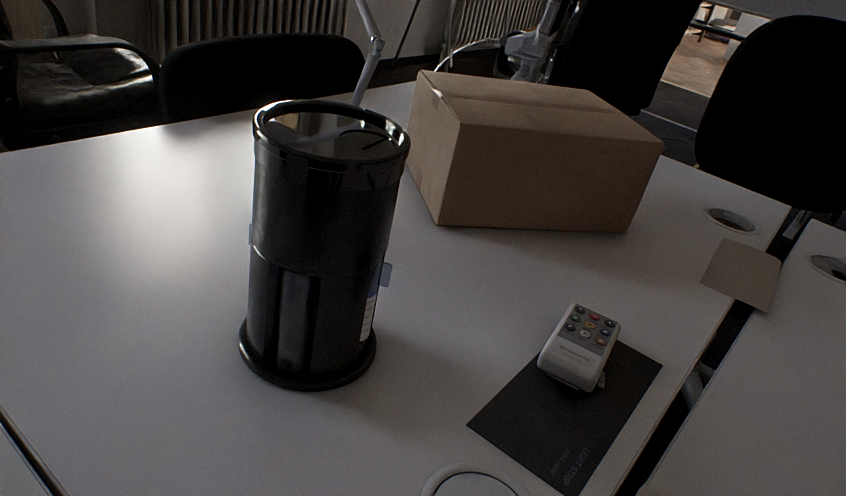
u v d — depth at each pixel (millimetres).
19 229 635
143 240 660
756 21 6770
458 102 805
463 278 714
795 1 2550
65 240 634
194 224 705
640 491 494
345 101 1174
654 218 969
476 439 506
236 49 1059
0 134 1351
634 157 826
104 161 793
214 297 600
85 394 471
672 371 636
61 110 1406
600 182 835
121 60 1674
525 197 819
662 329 700
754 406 624
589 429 540
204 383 503
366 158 421
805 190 1574
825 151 1520
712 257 885
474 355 598
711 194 1111
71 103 1429
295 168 417
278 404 499
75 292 568
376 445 482
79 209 687
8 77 1266
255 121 441
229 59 1047
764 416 614
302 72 1185
